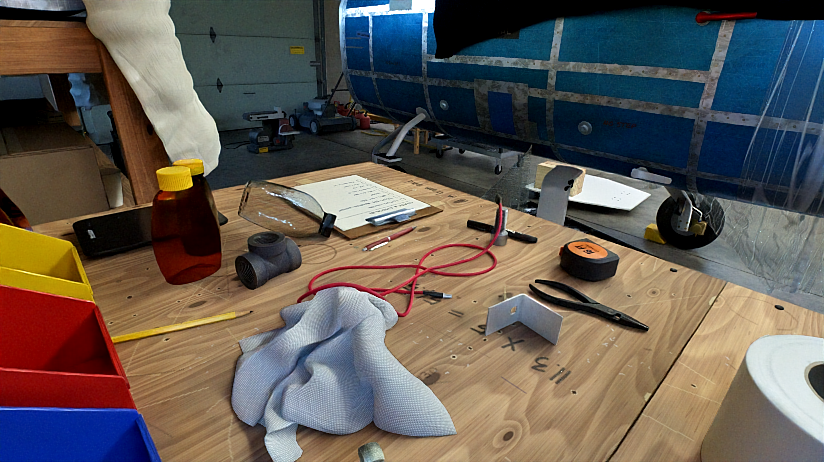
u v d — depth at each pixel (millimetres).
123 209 809
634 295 585
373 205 854
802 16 796
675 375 437
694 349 478
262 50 4960
